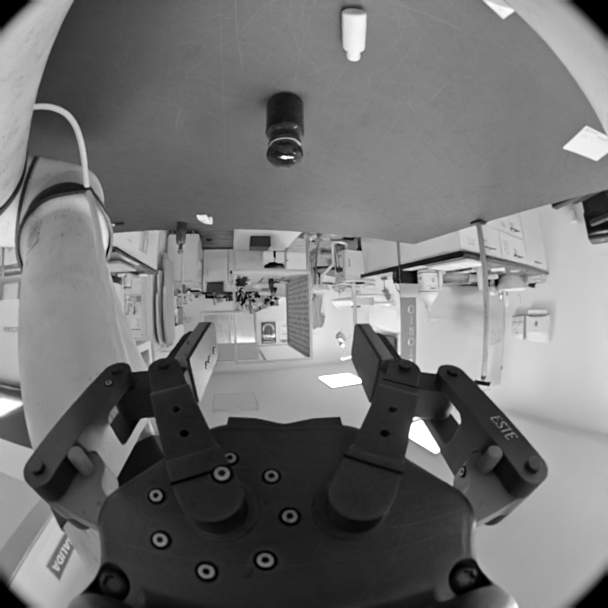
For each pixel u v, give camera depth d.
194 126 0.374
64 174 0.192
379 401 0.062
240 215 0.900
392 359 0.092
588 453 0.821
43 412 0.066
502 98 0.230
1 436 0.648
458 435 0.064
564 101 0.154
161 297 2.771
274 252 4.531
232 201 0.765
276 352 5.265
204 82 0.266
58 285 0.112
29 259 0.121
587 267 1.217
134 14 0.100
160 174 0.527
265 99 0.328
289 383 4.242
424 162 0.511
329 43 0.208
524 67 0.142
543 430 1.474
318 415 2.859
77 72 0.145
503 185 0.534
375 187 0.681
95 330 0.112
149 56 0.181
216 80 0.267
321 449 0.054
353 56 0.215
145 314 2.550
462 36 0.143
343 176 0.623
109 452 0.054
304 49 0.221
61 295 0.109
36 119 0.178
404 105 0.325
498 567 0.449
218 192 0.687
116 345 0.097
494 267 1.489
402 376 0.080
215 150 0.469
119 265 1.273
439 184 0.615
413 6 0.121
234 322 2.738
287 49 0.220
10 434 0.690
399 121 0.373
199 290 3.862
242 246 3.780
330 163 0.556
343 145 0.476
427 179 0.596
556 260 1.565
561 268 1.515
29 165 0.148
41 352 0.082
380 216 0.932
